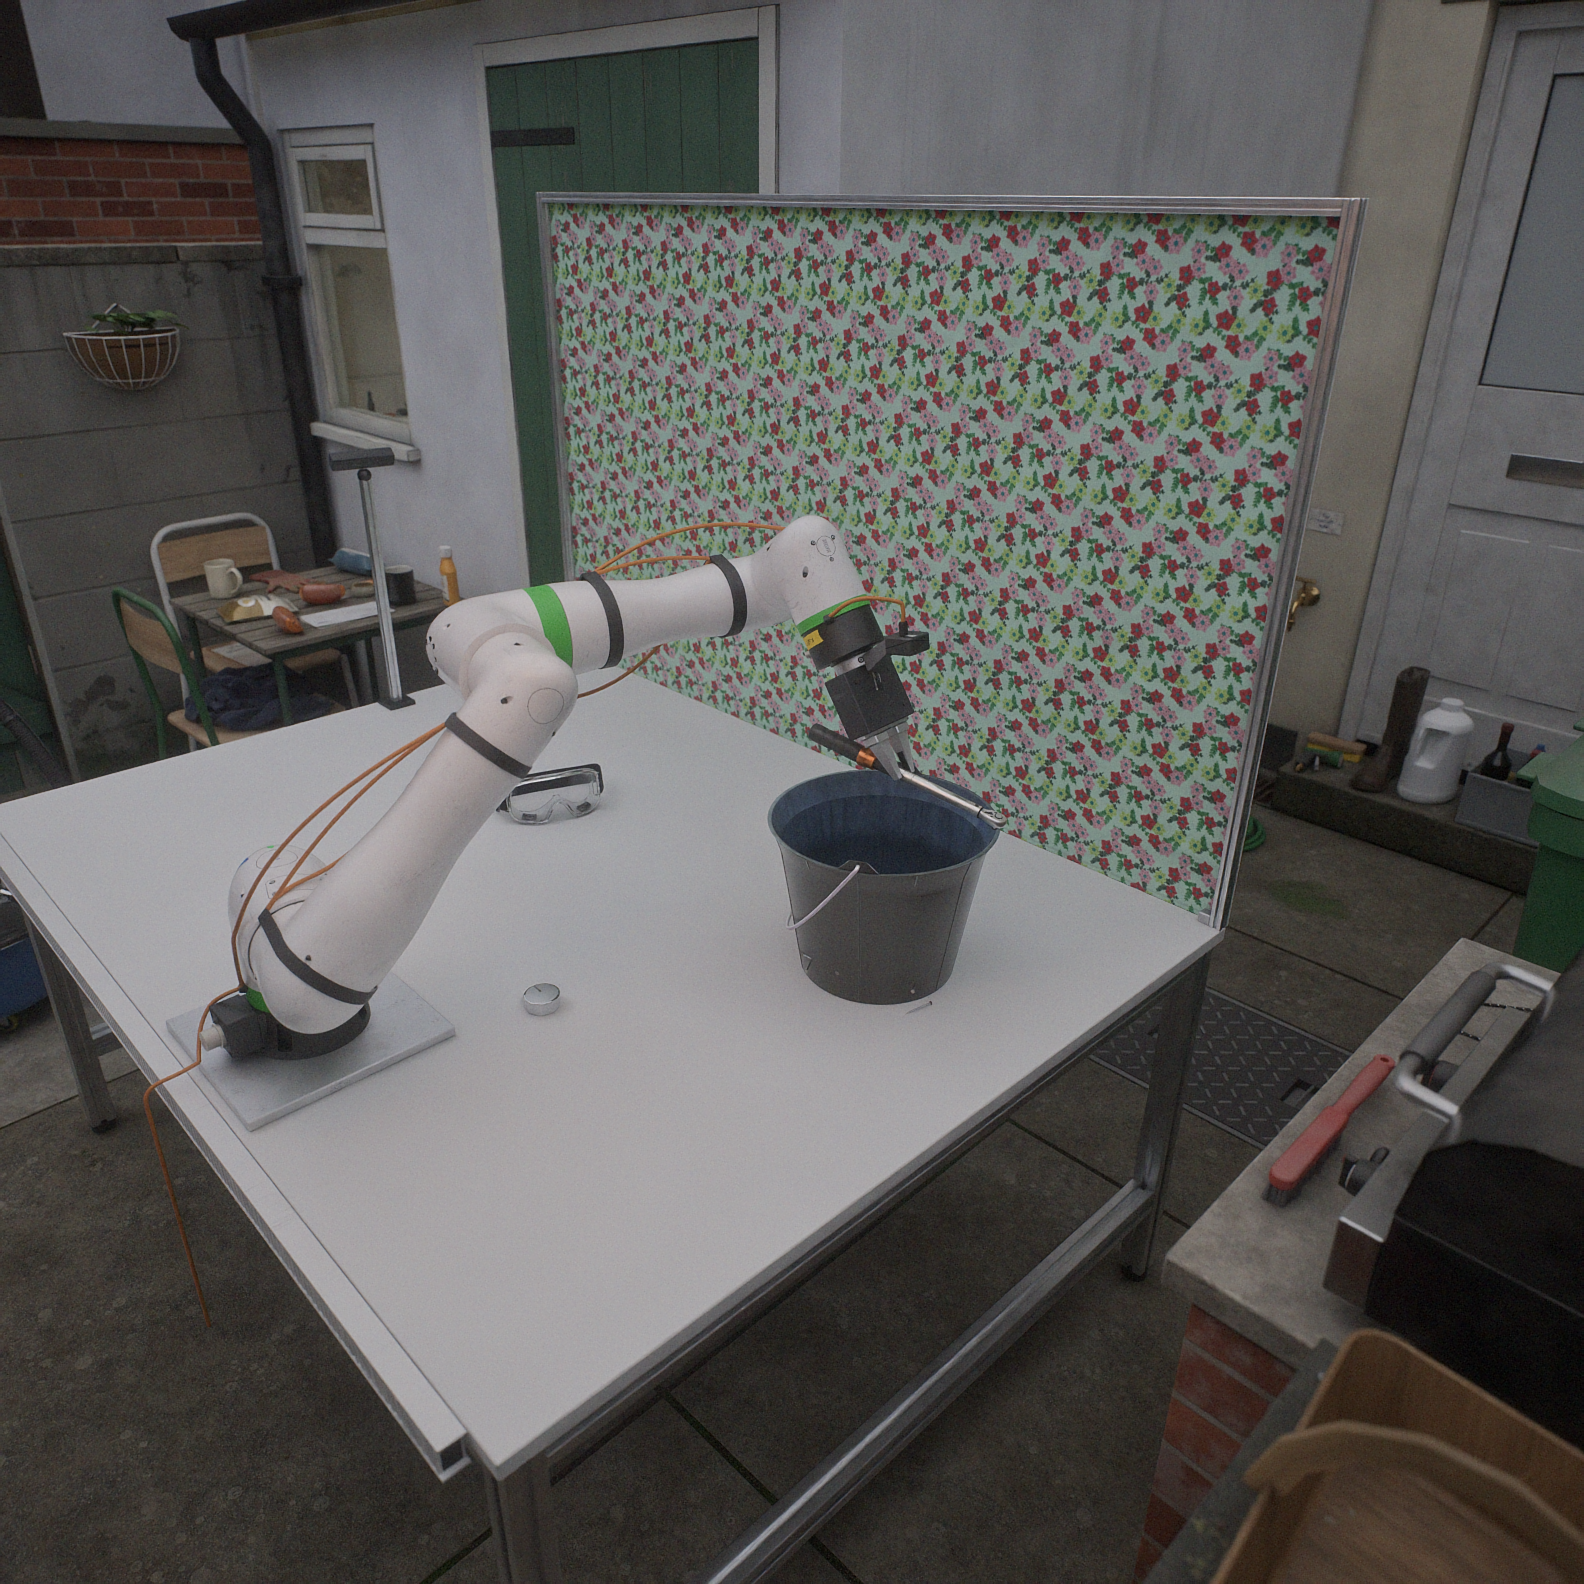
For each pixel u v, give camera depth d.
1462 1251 0.975
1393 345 3.514
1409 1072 1.070
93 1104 2.484
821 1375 2.016
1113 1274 2.212
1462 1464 0.678
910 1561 1.742
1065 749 2.017
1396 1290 1.027
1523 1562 0.832
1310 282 1.522
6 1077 2.673
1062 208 1.713
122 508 3.649
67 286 3.370
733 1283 1.263
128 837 2.122
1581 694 3.539
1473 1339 0.990
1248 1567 0.763
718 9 2.229
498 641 1.421
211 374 3.703
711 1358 2.045
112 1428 1.917
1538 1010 1.136
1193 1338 1.182
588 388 2.672
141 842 2.106
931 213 1.895
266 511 3.950
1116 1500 1.827
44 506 3.499
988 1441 1.912
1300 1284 1.131
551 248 2.615
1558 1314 0.932
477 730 1.360
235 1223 2.301
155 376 3.511
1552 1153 0.902
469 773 1.362
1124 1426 1.937
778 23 2.143
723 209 2.216
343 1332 1.228
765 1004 1.700
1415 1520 0.850
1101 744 1.961
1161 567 1.789
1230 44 2.877
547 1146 1.442
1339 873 3.541
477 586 3.484
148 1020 1.655
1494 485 3.528
